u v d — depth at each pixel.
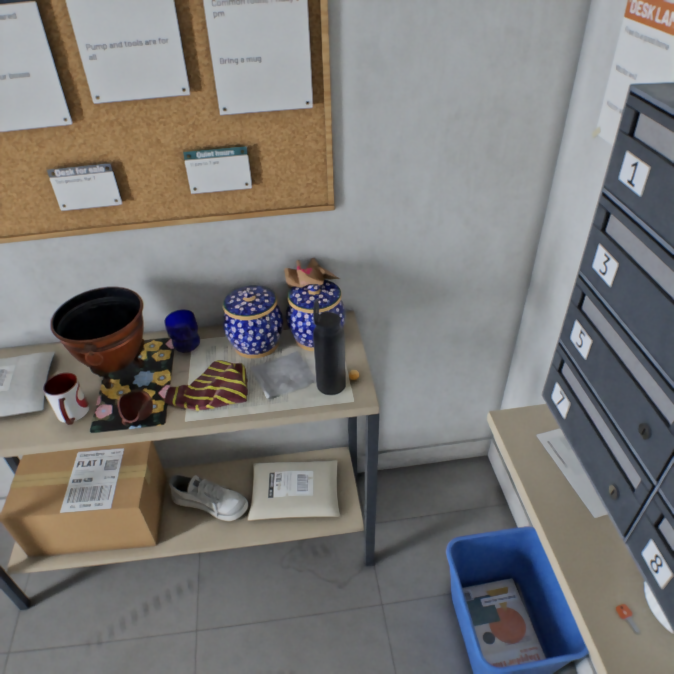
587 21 1.243
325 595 1.831
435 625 1.744
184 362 1.533
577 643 1.504
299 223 1.484
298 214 1.467
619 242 0.755
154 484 1.805
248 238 1.492
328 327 1.286
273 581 1.873
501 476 2.112
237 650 1.703
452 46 1.247
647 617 0.916
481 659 1.423
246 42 1.166
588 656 1.561
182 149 1.308
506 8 1.208
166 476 1.972
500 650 1.661
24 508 1.626
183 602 1.823
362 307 1.693
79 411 1.372
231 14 1.127
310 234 1.510
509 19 1.224
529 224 1.582
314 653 1.691
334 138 1.349
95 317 1.485
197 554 1.955
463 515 2.043
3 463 1.919
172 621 1.775
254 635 1.737
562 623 1.582
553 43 1.269
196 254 1.501
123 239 1.443
